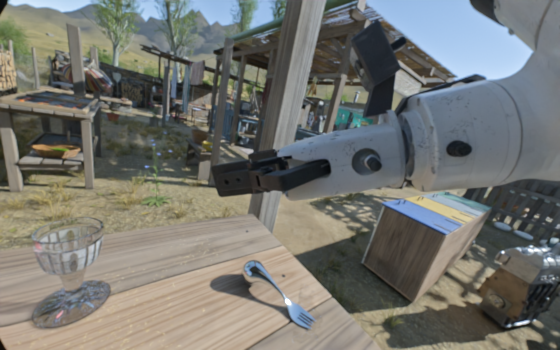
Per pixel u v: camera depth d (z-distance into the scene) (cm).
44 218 157.2
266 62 649.8
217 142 258.6
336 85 278.3
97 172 244.3
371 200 371.0
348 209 304.9
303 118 1109.2
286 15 58.7
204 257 46.4
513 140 13.7
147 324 31.5
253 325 34.4
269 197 71.1
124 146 342.3
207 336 31.5
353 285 157.7
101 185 218.0
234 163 18.6
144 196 214.7
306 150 16.3
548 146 13.6
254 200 73.5
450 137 14.5
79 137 263.7
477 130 14.1
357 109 685.4
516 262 144.3
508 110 13.8
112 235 47.0
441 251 144.0
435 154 15.0
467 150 13.6
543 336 155.4
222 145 544.5
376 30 15.8
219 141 259.6
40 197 169.3
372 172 16.0
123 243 45.4
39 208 166.0
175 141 468.1
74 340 28.3
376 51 16.1
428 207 184.6
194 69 337.8
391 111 17.4
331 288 139.6
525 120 13.5
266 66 665.9
